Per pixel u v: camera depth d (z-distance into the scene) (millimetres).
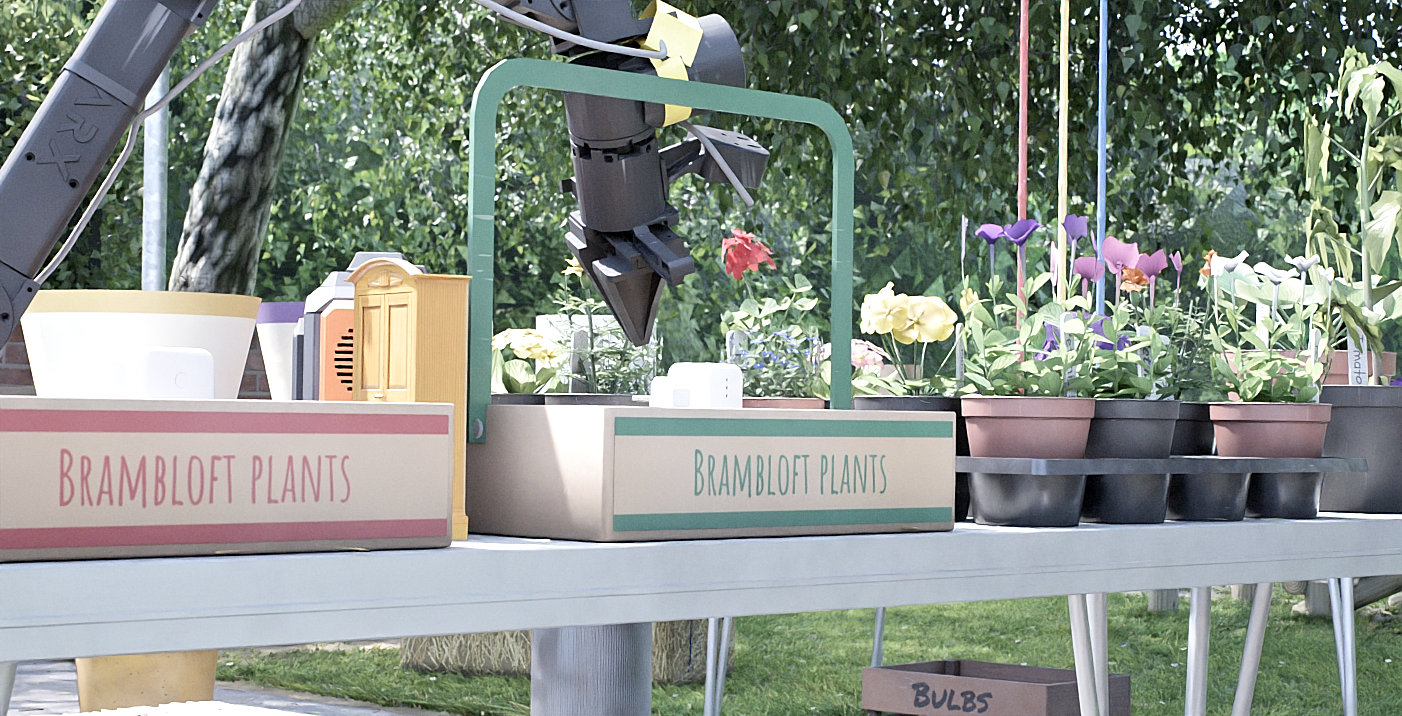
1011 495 1706
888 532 1575
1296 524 1836
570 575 1351
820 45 7007
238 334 1807
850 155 1702
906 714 5949
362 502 1293
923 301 1794
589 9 1634
